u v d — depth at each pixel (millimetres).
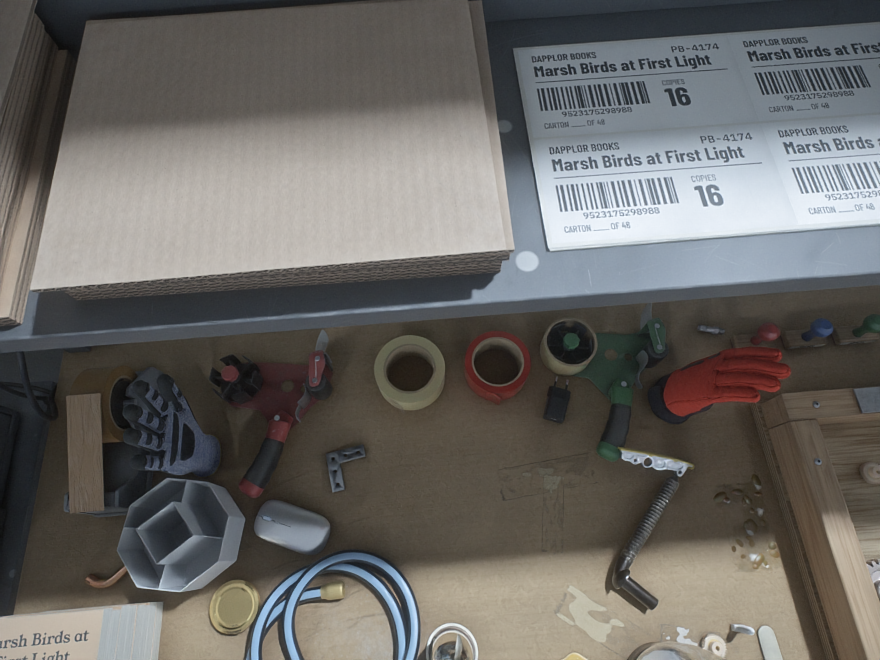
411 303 355
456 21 395
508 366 924
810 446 788
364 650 771
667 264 362
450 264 346
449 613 786
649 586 796
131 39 392
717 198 378
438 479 857
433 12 398
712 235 367
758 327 944
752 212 373
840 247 365
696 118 404
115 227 333
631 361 922
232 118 363
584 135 400
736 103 409
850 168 385
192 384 921
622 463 861
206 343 949
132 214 337
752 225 369
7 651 643
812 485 768
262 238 329
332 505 845
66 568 817
